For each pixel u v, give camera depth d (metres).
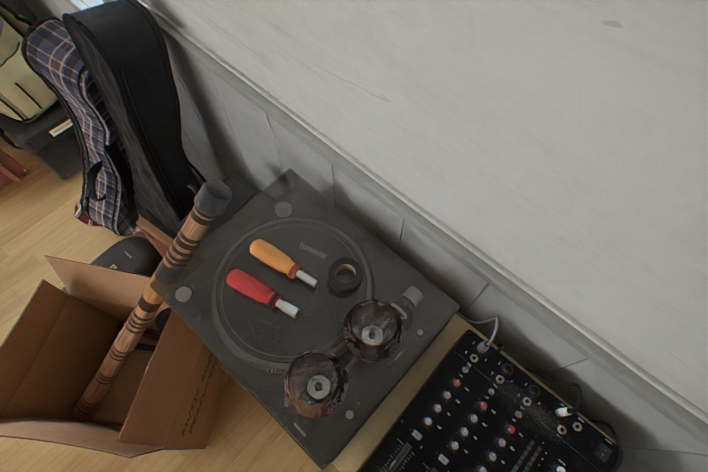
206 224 0.959
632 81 0.385
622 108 0.408
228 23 0.827
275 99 0.907
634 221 0.489
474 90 0.516
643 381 0.679
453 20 0.469
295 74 0.784
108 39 0.897
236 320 0.822
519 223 0.634
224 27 0.850
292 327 0.816
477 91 0.514
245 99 0.995
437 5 0.470
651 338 0.612
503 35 0.440
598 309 0.649
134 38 0.927
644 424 0.767
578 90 0.425
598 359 0.697
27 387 1.328
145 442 1.155
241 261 0.873
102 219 1.616
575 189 0.516
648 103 0.389
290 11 0.662
